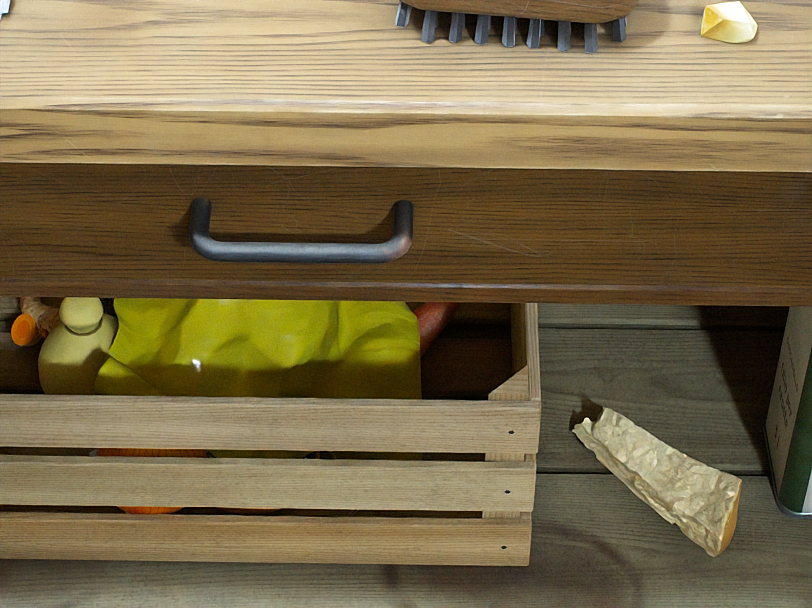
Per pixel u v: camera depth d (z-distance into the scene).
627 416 1.690
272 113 1.017
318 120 1.019
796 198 1.116
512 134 1.024
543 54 1.039
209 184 1.115
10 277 1.172
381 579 1.580
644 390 1.709
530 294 1.181
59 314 1.607
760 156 1.033
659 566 1.588
